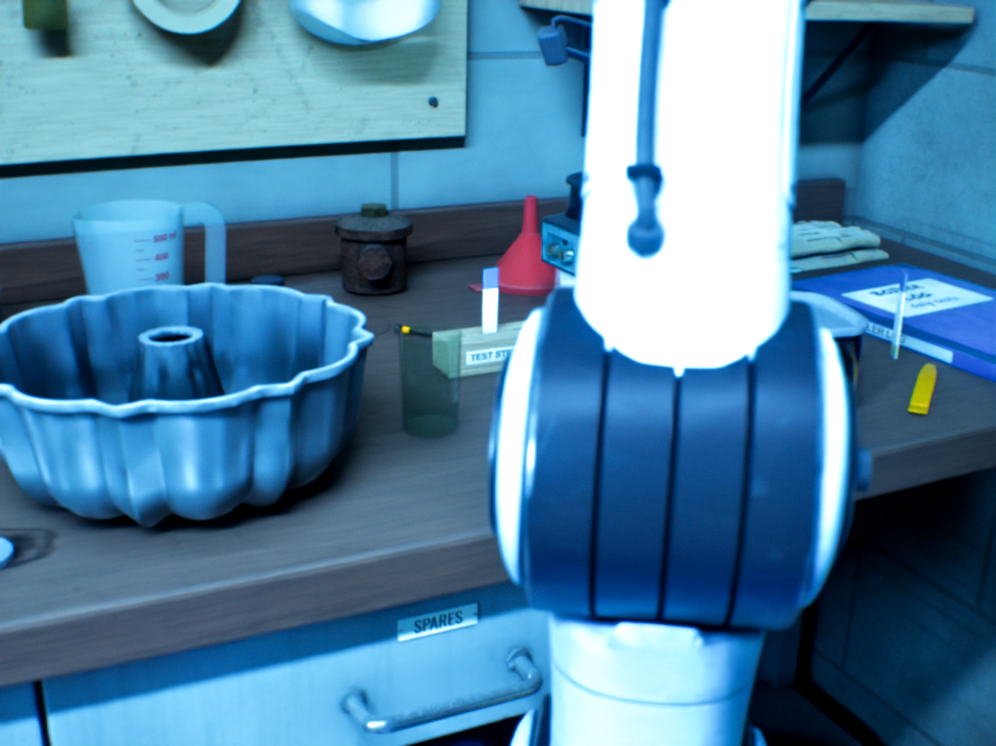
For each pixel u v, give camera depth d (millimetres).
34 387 836
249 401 691
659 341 384
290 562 705
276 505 776
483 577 758
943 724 1612
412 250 1351
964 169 1462
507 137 1382
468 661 808
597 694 441
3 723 672
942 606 1590
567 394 381
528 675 802
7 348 801
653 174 379
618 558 384
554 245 1111
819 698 1857
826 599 1814
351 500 786
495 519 416
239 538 731
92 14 1123
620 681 431
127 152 1179
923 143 1518
